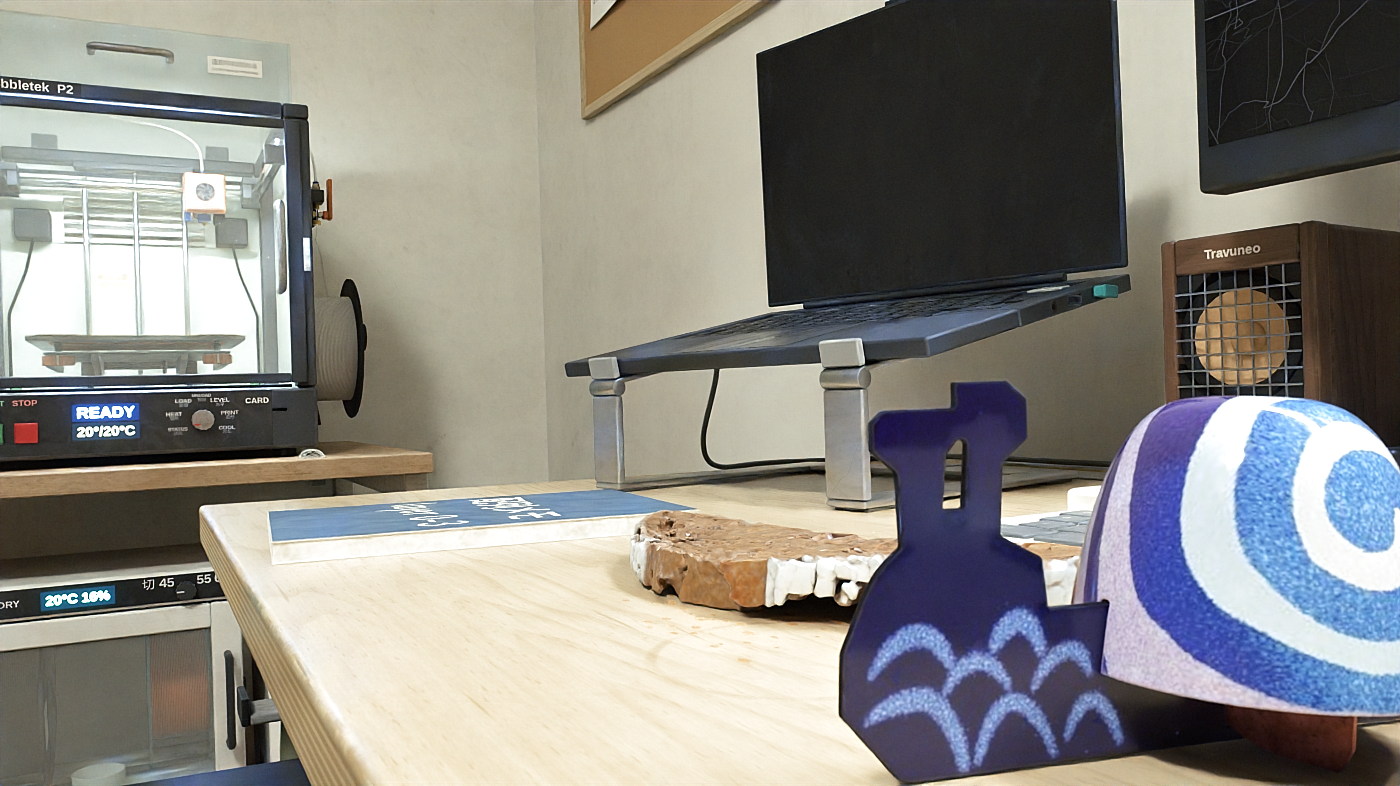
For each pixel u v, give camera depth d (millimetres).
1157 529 167
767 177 848
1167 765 170
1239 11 456
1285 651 154
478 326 1916
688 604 311
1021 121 678
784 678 228
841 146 789
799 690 219
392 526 451
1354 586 154
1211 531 161
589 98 1723
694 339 724
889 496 545
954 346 514
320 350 1433
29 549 1592
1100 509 182
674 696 217
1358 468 160
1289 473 160
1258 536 158
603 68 1668
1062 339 866
